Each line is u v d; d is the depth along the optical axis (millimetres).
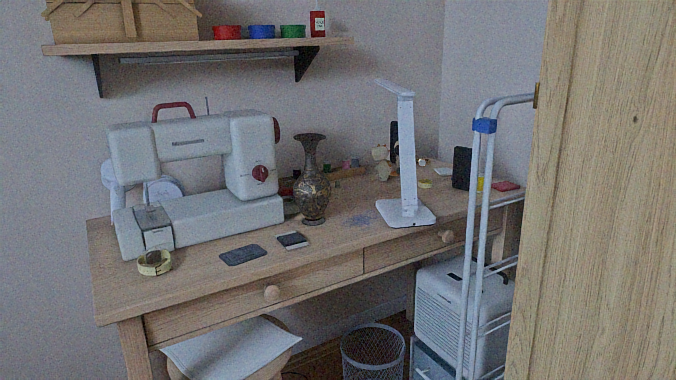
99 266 945
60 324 1272
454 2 1631
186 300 849
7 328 1204
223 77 1321
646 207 715
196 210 1050
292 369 1662
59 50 927
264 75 1385
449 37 1685
